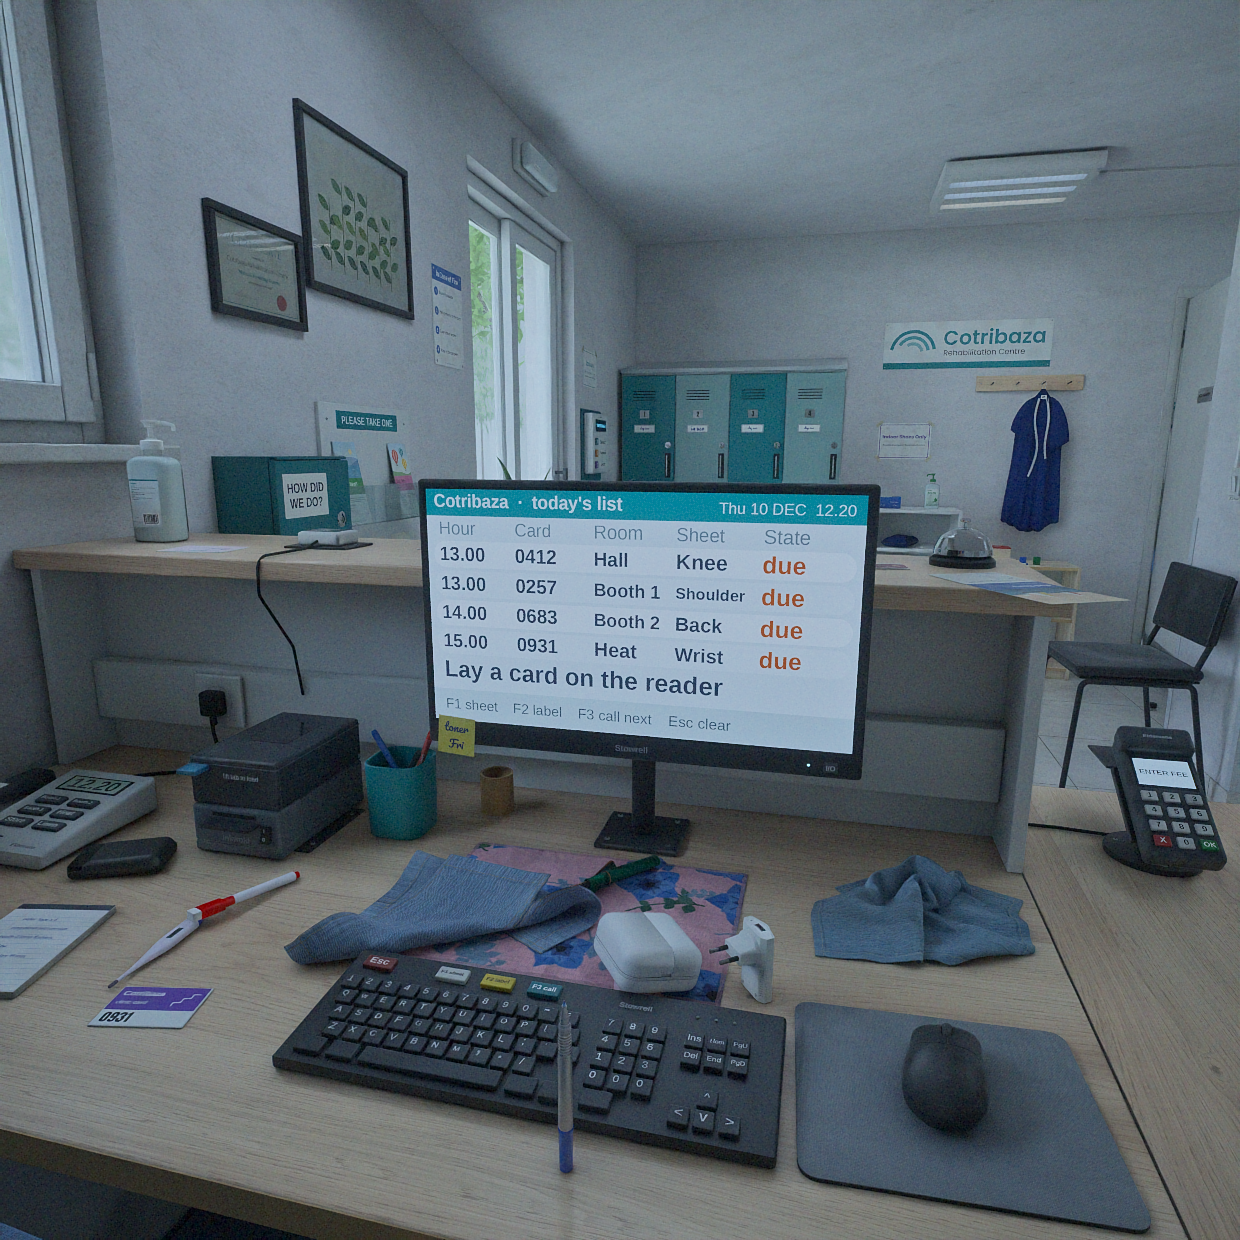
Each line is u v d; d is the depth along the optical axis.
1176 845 0.944
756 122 3.129
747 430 4.562
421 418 2.486
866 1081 0.655
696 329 4.982
